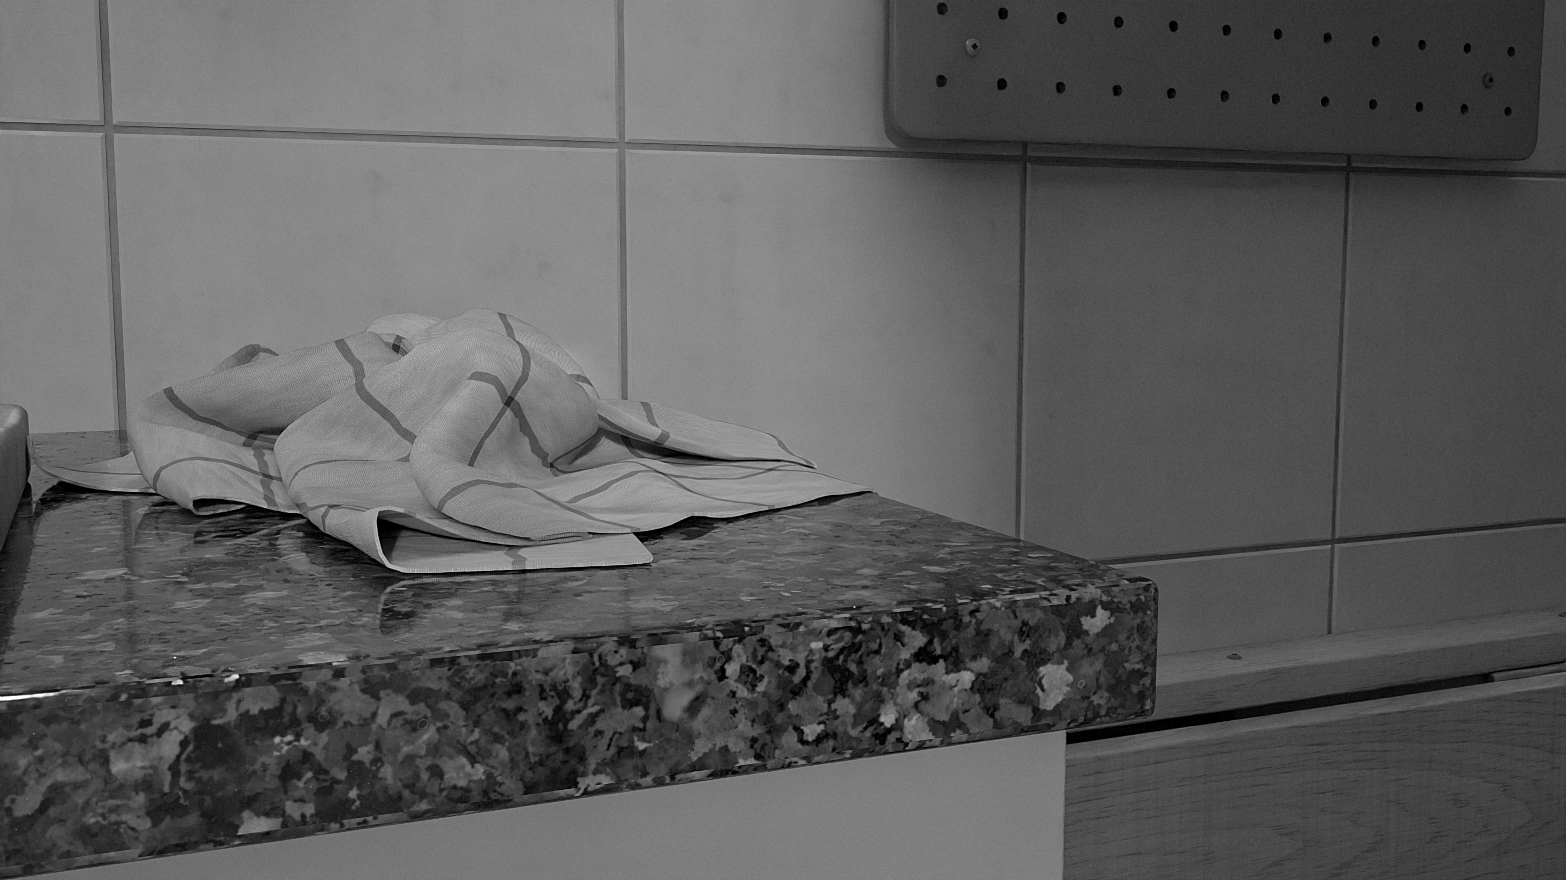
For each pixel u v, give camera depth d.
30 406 0.587
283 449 0.418
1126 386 0.787
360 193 0.627
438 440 0.391
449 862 0.295
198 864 0.276
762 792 0.320
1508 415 0.897
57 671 0.246
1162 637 0.813
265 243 0.615
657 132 0.674
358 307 0.631
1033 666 0.308
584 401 0.441
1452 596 0.894
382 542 0.351
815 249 0.710
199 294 0.607
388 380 0.412
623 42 0.666
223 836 0.249
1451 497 0.885
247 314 0.615
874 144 0.717
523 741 0.267
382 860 0.290
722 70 0.683
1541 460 0.911
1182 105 0.759
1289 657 0.806
